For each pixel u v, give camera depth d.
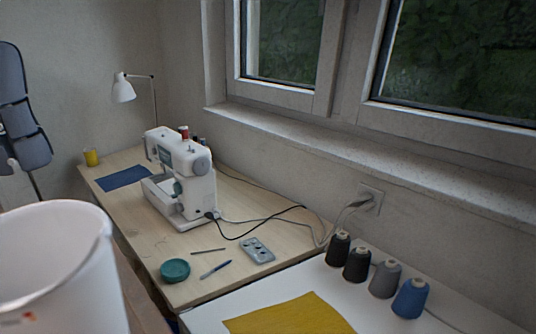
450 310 0.825
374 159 0.983
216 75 1.633
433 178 0.856
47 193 2.146
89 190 2.133
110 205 1.583
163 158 1.287
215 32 1.524
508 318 0.804
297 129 1.258
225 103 1.677
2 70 1.367
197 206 1.246
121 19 1.774
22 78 1.443
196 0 1.457
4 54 1.355
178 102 1.972
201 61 1.595
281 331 0.869
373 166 0.955
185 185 1.183
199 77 1.663
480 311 0.808
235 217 1.307
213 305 0.982
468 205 0.766
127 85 1.708
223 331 0.905
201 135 1.863
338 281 0.962
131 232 1.368
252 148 1.479
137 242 1.305
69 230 0.727
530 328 0.771
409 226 0.946
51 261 0.779
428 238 0.909
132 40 1.846
